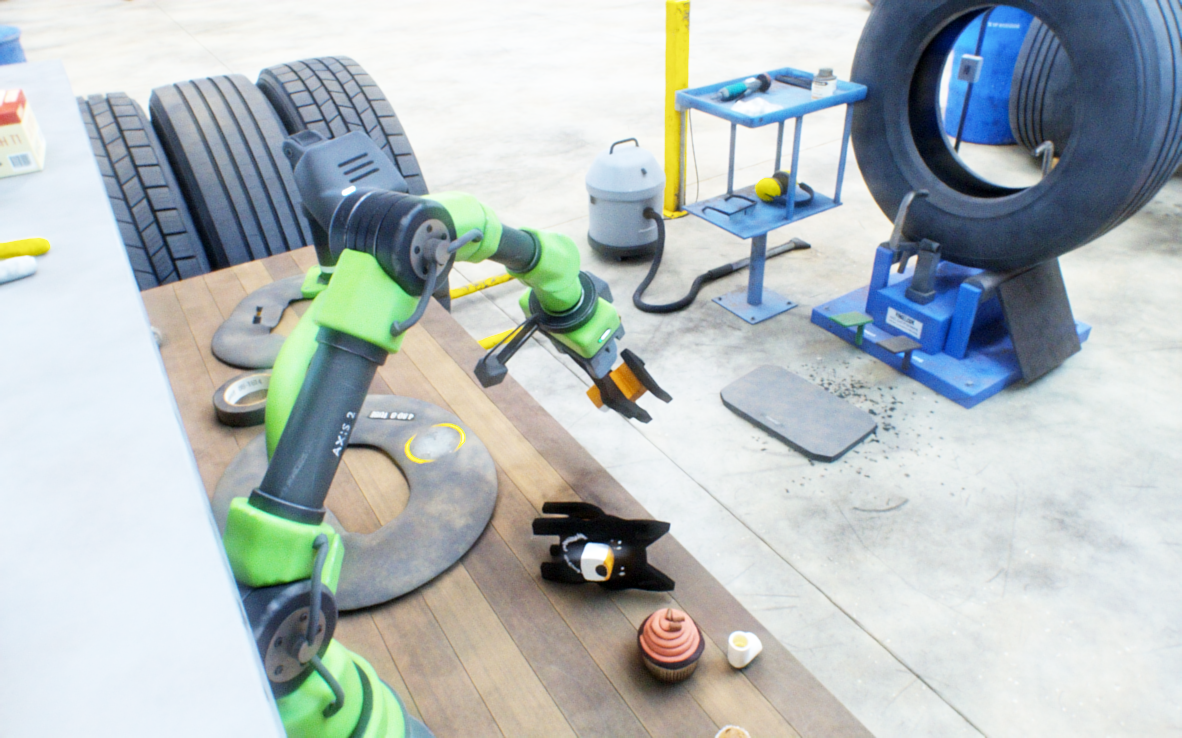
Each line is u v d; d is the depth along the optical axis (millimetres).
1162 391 2489
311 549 473
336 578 706
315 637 486
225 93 2047
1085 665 1698
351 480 1008
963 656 1728
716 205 2831
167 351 1289
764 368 2625
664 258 3407
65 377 469
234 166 1939
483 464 1005
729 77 5867
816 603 1861
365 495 983
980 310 2640
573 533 816
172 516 367
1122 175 2031
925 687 1669
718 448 2343
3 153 764
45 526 364
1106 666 1694
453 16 8390
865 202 3826
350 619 826
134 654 304
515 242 625
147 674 296
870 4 8024
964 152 4347
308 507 478
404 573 857
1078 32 1997
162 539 355
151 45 7729
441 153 4682
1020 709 1620
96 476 393
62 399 450
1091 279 3105
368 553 883
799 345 2792
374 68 6554
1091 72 2004
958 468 2230
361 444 1068
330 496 984
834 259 3336
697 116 5092
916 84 2741
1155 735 1563
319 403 482
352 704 529
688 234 3601
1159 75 1899
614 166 3169
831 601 1871
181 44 7712
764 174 4190
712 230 3627
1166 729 1573
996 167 4141
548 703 737
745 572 1947
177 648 305
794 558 1978
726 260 3368
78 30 8574
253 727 277
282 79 2135
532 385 2651
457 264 3437
